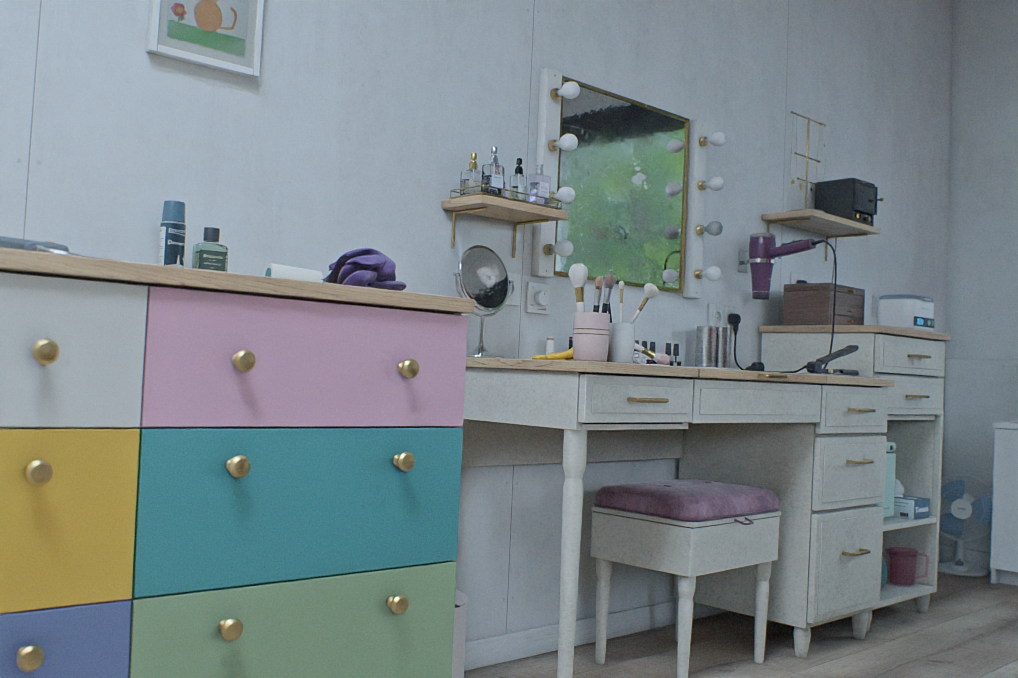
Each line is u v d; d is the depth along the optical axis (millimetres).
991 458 4074
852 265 3687
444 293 2360
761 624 2567
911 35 4018
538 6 2566
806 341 3120
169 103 1894
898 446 3333
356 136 2187
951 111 4282
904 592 3101
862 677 2472
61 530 1317
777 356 3194
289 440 1553
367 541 1655
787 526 2668
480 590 2444
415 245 2301
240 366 1463
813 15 3493
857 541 2750
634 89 2828
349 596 1631
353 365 1634
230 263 1985
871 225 3422
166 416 1416
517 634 2514
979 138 4187
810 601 2606
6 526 1269
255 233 2022
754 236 3118
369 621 1658
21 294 1280
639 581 2858
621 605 2805
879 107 3829
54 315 1309
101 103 1805
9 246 1382
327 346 1600
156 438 1406
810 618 2603
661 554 2366
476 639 2430
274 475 1536
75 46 1771
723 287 3127
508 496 2505
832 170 3584
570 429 2014
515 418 2134
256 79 2020
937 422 3239
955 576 3878
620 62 2786
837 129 3608
